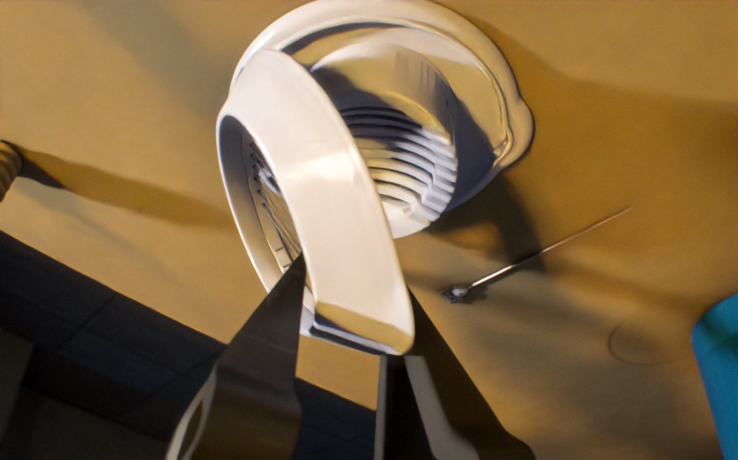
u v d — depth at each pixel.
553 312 0.305
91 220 0.255
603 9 0.177
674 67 0.191
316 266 0.150
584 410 0.400
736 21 0.176
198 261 0.276
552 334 0.322
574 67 0.194
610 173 0.230
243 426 0.114
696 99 0.201
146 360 2.224
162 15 0.180
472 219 0.252
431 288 0.290
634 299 0.296
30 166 0.230
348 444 2.815
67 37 0.185
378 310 0.155
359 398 0.383
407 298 0.148
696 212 0.246
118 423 2.741
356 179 0.140
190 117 0.212
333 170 0.141
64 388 2.469
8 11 0.176
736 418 0.261
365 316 0.158
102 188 0.240
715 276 0.281
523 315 0.307
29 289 1.881
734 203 0.241
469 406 0.159
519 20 0.181
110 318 2.000
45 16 0.178
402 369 0.181
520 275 0.281
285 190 0.145
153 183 0.238
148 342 2.116
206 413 0.113
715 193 0.237
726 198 0.239
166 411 2.591
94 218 0.254
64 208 0.249
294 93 0.147
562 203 0.244
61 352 2.211
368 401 0.387
